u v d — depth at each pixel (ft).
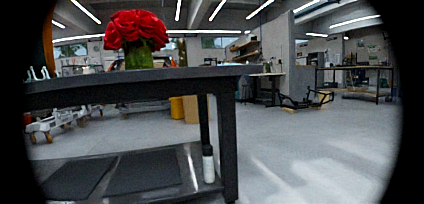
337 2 16.389
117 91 2.283
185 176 3.302
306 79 12.193
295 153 4.893
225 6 27.378
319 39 24.847
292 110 10.037
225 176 2.891
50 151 5.865
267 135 6.570
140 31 2.374
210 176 2.996
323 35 29.987
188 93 2.541
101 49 24.594
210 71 2.324
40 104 2.019
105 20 23.995
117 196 2.723
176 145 4.934
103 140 7.072
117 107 12.114
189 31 24.821
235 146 2.842
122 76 2.050
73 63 23.777
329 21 29.119
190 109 8.885
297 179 3.639
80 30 19.022
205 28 28.122
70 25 16.703
